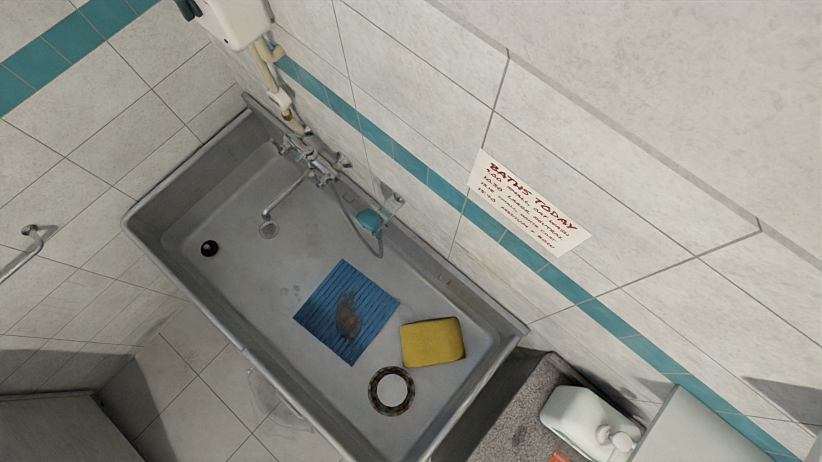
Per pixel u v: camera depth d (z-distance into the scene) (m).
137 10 1.106
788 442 0.692
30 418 1.621
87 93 1.143
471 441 1.407
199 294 1.466
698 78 0.352
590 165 0.514
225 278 1.746
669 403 0.807
